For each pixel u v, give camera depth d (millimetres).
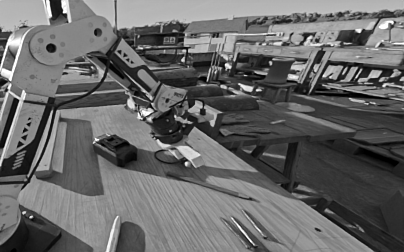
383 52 2287
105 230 346
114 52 259
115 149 506
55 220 370
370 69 2904
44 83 228
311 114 2405
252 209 371
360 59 2487
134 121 771
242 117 970
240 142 808
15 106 279
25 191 444
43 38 203
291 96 3056
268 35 4065
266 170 1132
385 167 1446
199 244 315
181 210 377
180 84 1594
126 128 717
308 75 3094
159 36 5334
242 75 4625
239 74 4742
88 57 309
